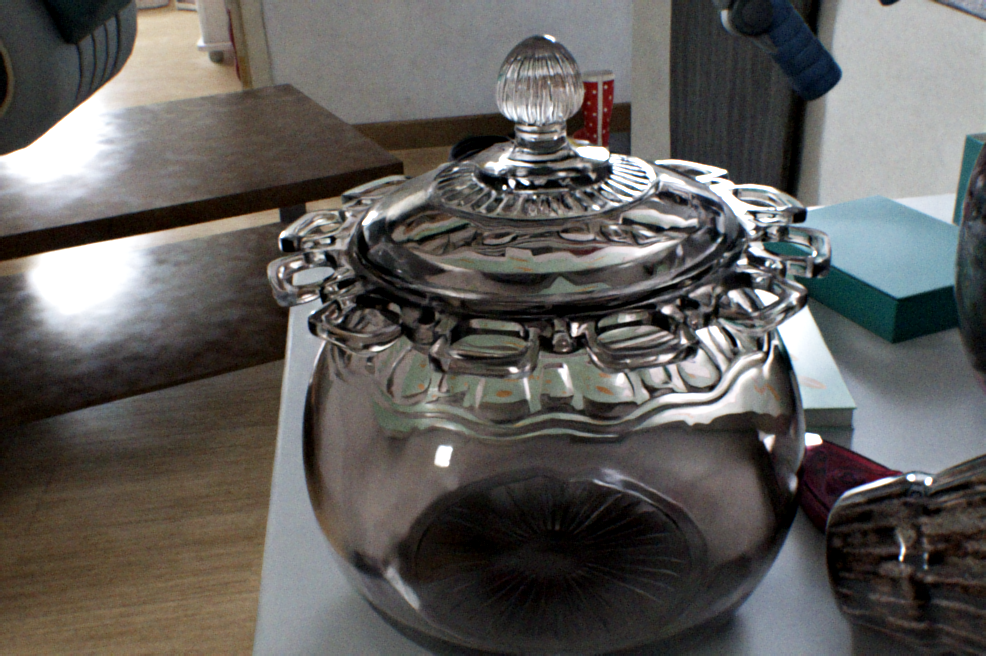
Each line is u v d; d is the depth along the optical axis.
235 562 1.626
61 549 1.680
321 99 3.264
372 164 1.798
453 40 3.229
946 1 1.011
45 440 1.960
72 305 2.059
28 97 0.486
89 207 1.678
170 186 1.747
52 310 2.043
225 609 1.537
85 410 2.045
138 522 1.728
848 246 0.590
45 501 1.794
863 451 0.463
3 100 0.488
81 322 1.992
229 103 2.172
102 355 1.873
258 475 1.824
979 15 0.961
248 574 1.600
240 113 2.105
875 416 0.486
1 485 1.842
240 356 1.844
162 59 4.551
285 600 0.398
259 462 1.858
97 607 1.558
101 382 1.789
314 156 1.850
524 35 3.244
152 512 1.749
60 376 1.815
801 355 0.515
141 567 1.629
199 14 4.370
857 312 0.561
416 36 3.214
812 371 0.501
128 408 2.043
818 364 0.507
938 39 1.054
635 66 2.248
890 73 1.153
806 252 0.588
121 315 2.010
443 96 3.297
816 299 0.588
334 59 3.219
